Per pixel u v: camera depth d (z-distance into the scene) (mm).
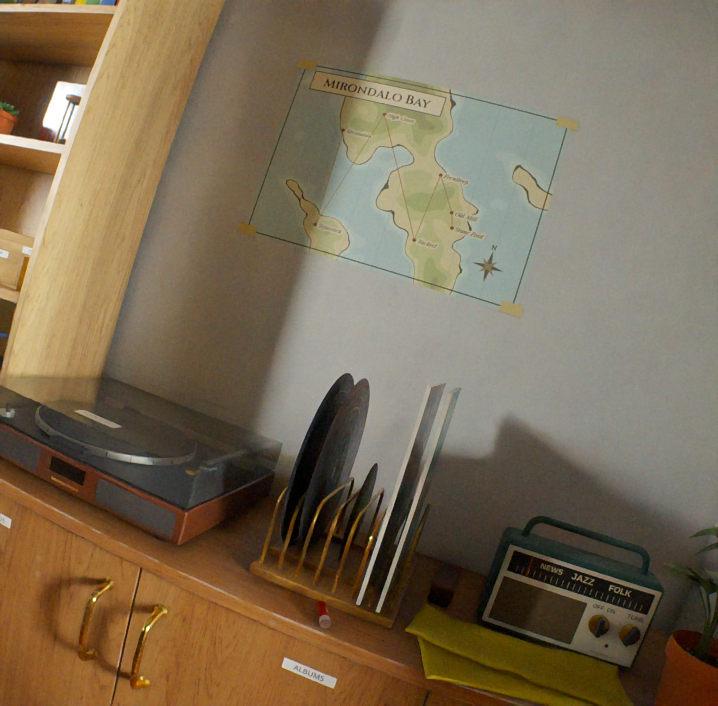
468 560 1097
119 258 1207
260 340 1208
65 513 784
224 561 811
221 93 1250
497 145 1106
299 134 1201
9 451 849
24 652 812
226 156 1240
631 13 1047
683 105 1022
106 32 1061
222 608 733
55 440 808
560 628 796
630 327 1041
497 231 1102
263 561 821
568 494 1058
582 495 1052
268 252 1210
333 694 695
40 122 1327
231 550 856
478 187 1112
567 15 1078
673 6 1026
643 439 1029
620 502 1035
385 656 674
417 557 1068
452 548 1105
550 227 1080
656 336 1029
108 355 1294
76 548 789
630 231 1045
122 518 798
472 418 1105
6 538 822
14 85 1357
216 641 734
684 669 624
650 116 1038
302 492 865
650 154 1037
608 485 1041
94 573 781
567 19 1078
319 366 1177
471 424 1105
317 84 1196
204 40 1222
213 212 1243
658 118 1034
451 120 1128
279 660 713
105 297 1202
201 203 1250
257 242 1216
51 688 799
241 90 1238
